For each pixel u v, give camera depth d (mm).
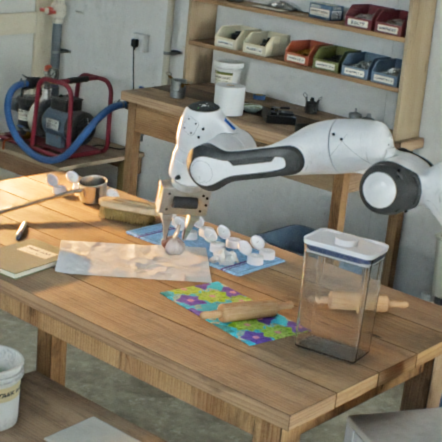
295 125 4303
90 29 5637
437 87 4383
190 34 4965
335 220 4193
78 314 2447
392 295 2740
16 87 5235
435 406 2676
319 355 2357
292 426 2099
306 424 2283
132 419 3830
